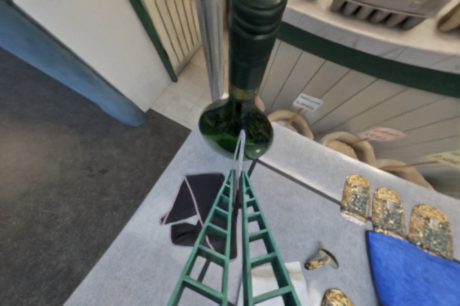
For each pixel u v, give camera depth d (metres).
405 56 0.488
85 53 0.835
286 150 0.352
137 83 1.151
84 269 1.011
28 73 1.379
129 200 1.133
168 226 0.288
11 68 1.380
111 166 1.198
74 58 0.805
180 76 1.501
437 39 0.473
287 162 0.343
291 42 0.594
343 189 0.332
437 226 0.322
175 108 1.391
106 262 0.268
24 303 0.971
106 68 0.936
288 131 0.367
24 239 1.047
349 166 0.350
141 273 0.266
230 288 0.267
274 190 0.322
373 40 0.481
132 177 1.183
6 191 1.119
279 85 0.823
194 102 1.424
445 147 0.747
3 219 1.075
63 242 1.046
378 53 0.501
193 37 1.359
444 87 0.542
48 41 0.718
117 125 1.302
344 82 0.651
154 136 1.296
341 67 0.607
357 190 0.332
